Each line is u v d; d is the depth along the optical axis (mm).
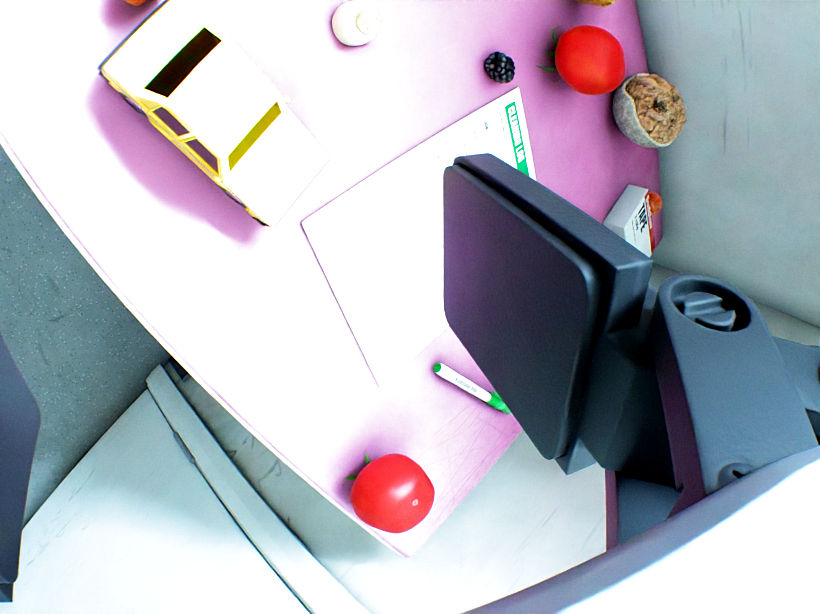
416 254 362
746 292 643
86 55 172
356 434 388
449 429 474
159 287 244
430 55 306
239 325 287
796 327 582
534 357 64
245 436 808
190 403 910
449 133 341
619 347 50
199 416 878
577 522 543
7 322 737
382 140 308
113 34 177
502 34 341
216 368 285
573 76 354
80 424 909
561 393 59
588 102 447
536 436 68
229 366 291
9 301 729
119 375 949
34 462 844
